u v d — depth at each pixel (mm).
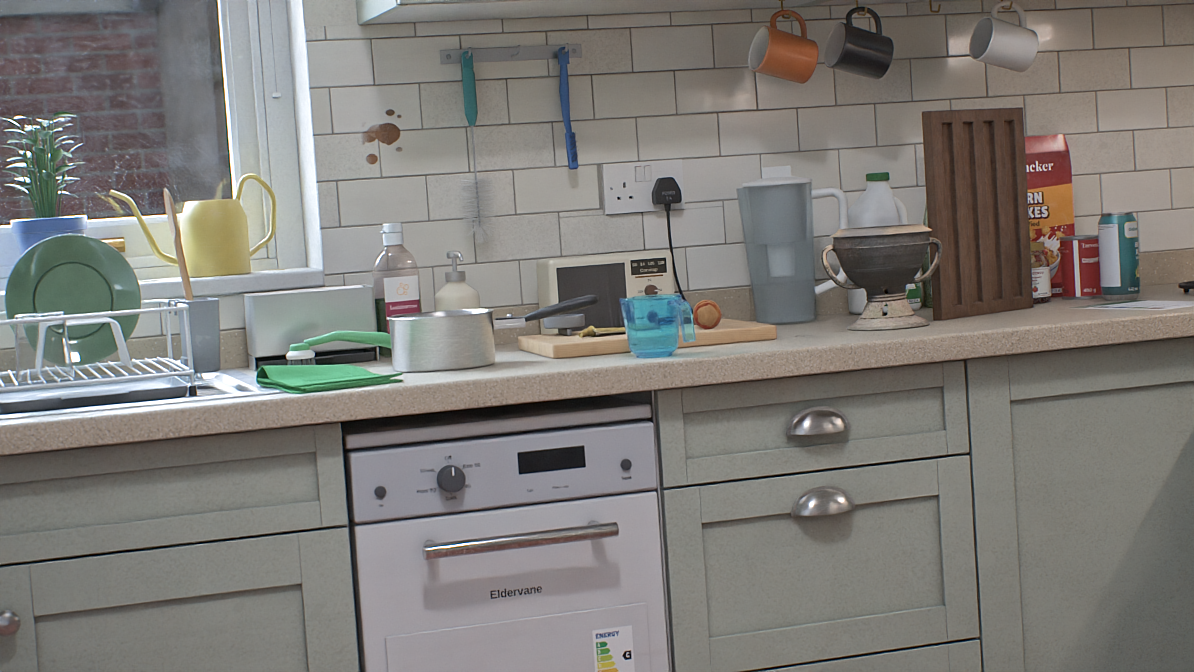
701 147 3608
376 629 2848
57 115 3331
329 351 3397
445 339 2999
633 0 3310
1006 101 3790
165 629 2766
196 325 2961
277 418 2753
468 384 2832
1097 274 3610
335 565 2826
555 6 3322
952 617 3125
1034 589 3176
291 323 3251
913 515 3106
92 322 2959
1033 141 3688
